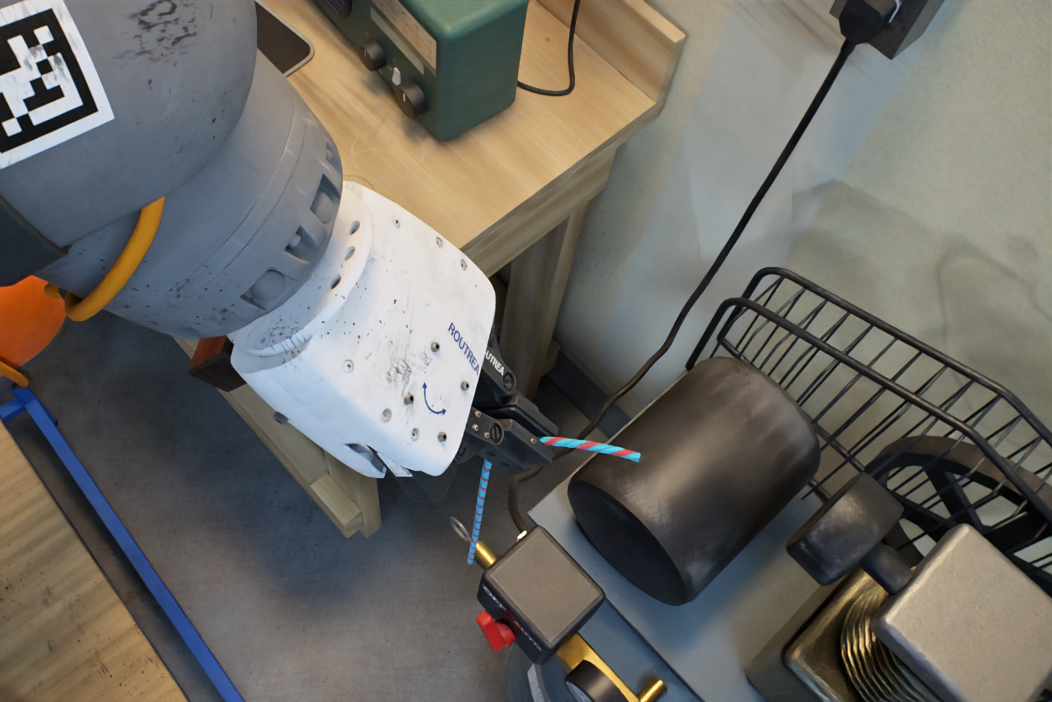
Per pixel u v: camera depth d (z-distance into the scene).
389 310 0.393
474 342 0.441
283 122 0.323
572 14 1.123
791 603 0.950
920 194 0.981
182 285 0.317
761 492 0.853
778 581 0.959
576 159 1.116
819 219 1.114
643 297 1.518
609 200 1.424
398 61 1.065
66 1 0.221
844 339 1.211
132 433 1.887
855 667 0.783
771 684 0.865
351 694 1.713
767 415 0.864
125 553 1.658
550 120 1.138
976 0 0.811
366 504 1.664
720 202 1.230
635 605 0.938
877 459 0.894
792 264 1.198
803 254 1.171
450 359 0.424
